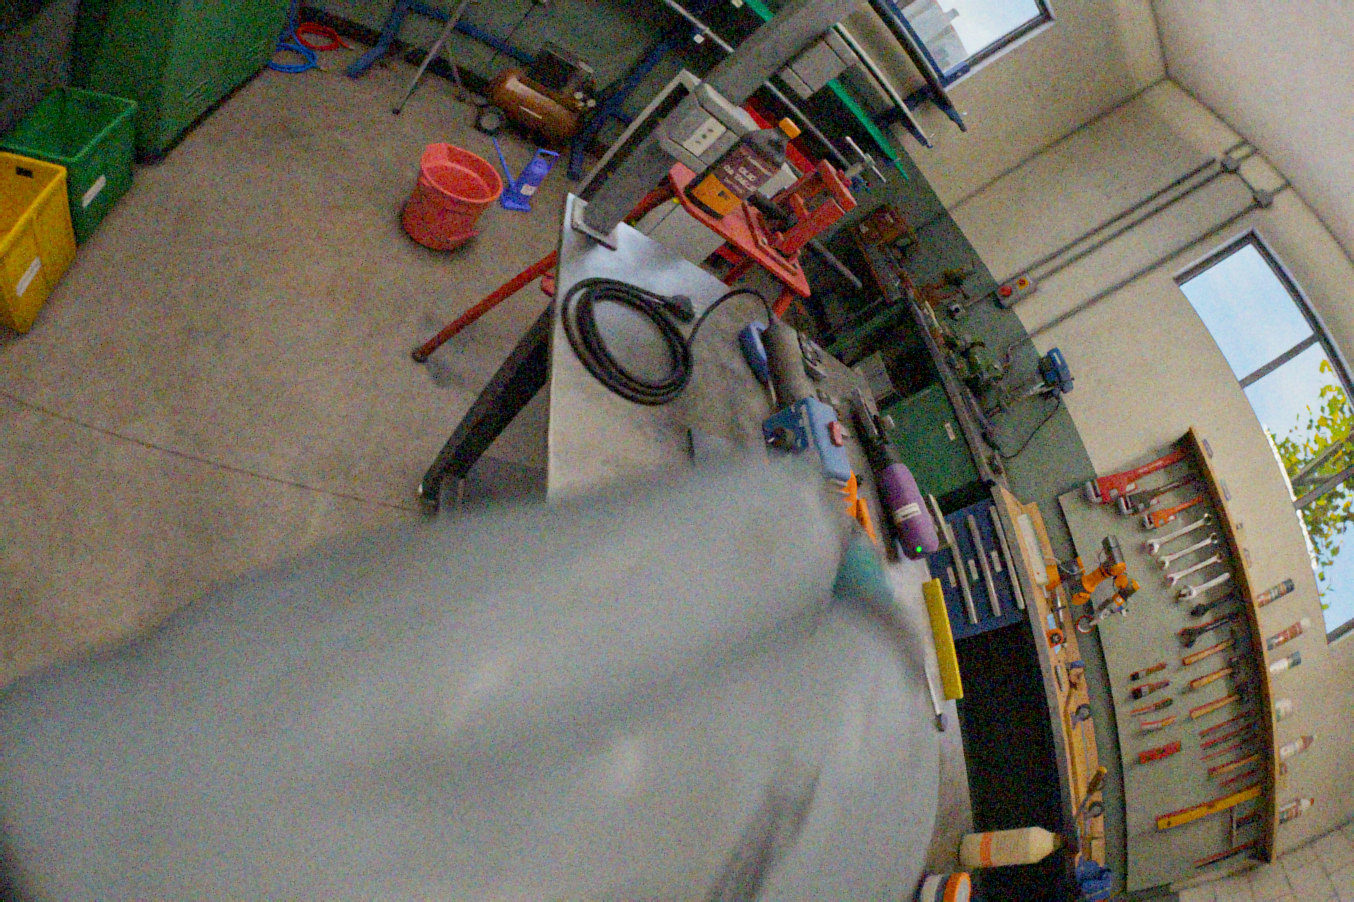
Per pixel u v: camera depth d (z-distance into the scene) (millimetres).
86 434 493
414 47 1455
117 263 593
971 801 1973
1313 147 650
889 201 2909
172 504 637
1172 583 1505
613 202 543
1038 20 1603
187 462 689
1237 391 1414
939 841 548
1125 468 1851
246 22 677
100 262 548
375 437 1068
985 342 2632
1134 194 1906
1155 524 1638
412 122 1550
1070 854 448
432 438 1185
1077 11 1421
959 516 1946
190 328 756
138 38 325
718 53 1951
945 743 675
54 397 427
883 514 834
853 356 3381
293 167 1087
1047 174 2385
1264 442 1268
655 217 1677
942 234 2982
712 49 1928
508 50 1747
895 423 2381
